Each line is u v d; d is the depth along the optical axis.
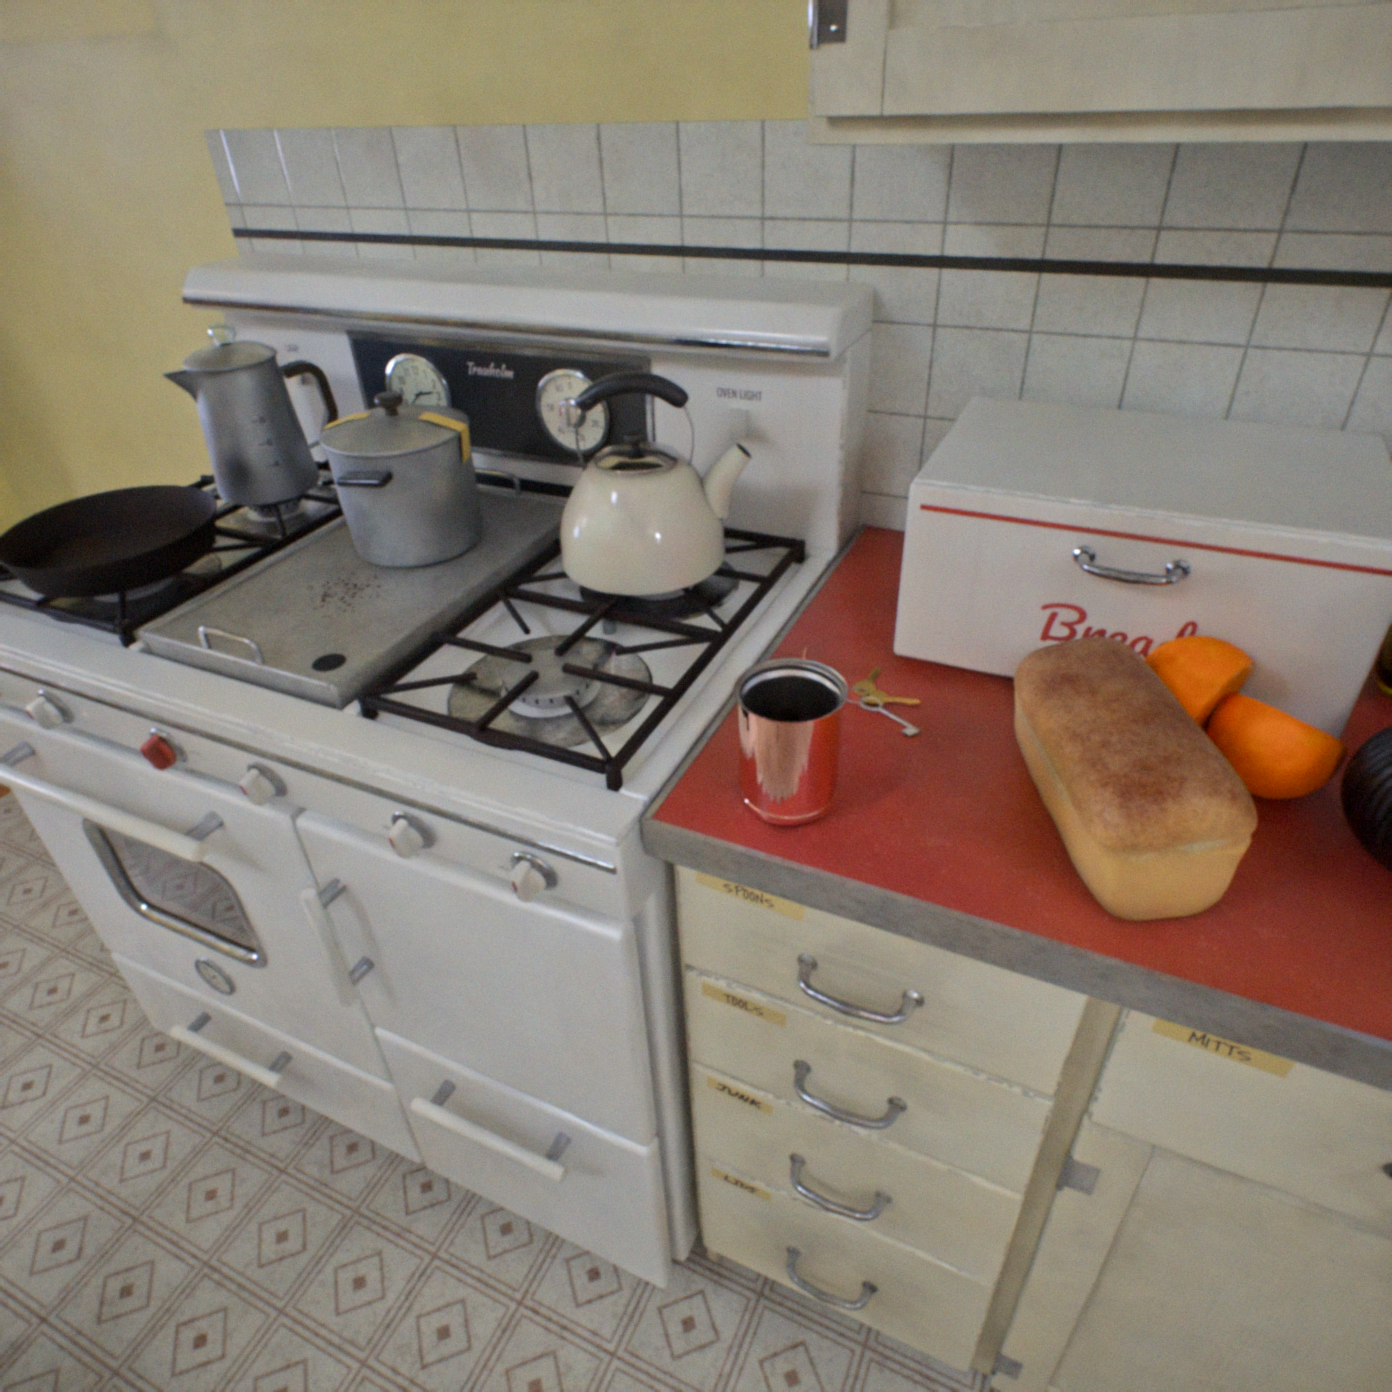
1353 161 0.855
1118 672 0.737
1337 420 0.966
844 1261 1.105
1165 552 0.799
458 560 1.179
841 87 0.729
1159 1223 0.831
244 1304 1.336
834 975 0.831
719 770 0.849
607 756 0.826
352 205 1.347
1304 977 0.640
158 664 1.034
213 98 1.362
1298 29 0.600
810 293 1.063
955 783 0.821
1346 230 0.883
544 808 0.810
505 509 1.305
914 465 1.189
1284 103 0.622
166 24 1.330
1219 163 0.897
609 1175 1.121
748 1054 0.959
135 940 1.413
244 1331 1.307
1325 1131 0.682
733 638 1.046
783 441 1.150
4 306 1.826
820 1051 0.902
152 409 1.797
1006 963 0.697
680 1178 1.171
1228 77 0.627
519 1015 1.003
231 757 0.989
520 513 1.291
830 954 0.818
